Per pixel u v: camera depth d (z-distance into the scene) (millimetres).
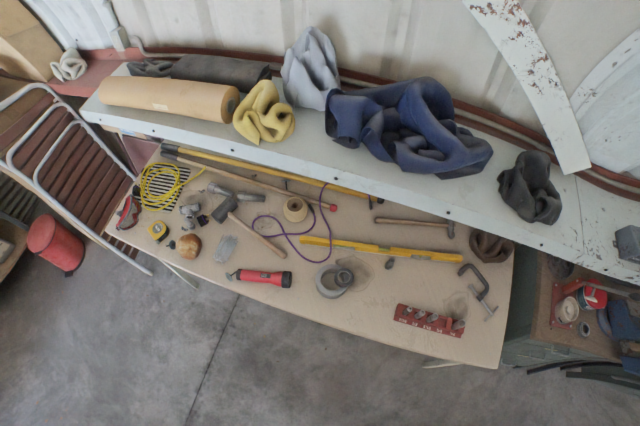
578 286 807
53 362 1532
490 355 932
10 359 1530
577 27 487
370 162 791
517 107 752
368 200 1237
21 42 958
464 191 750
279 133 795
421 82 659
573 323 837
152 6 828
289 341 1703
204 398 1528
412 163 732
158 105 826
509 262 1100
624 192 758
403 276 1087
